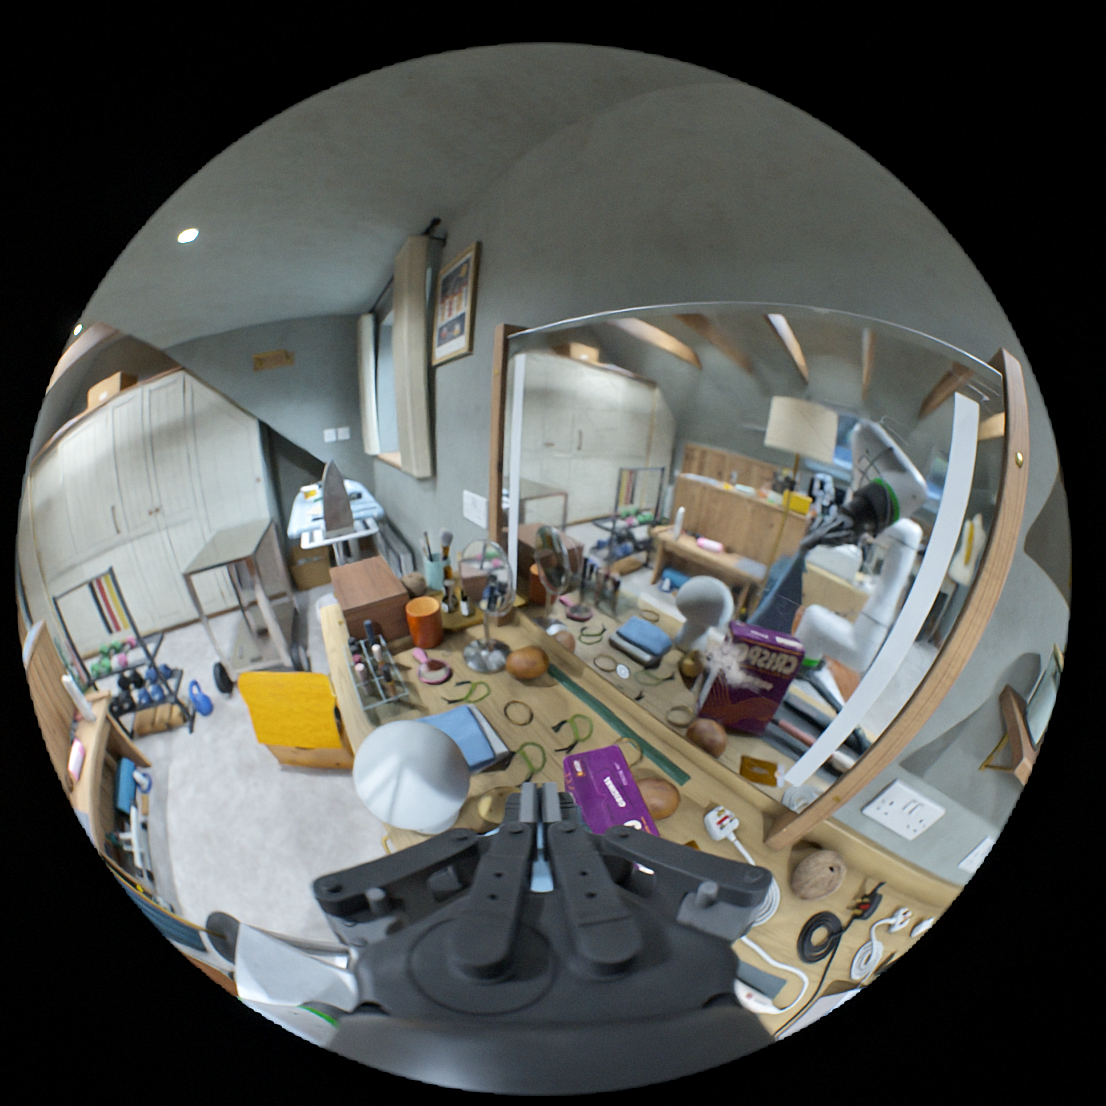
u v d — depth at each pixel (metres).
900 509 0.169
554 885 0.074
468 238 0.648
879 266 0.098
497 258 0.584
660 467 0.385
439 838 0.079
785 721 0.303
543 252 0.474
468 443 0.905
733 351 0.260
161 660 1.149
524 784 0.126
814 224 0.128
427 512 1.328
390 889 0.052
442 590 1.003
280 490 2.255
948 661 0.127
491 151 0.336
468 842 0.079
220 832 0.533
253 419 1.476
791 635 0.290
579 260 0.423
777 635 0.305
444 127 0.207
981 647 0.111
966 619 0.110
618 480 0.444
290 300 1.026
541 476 0.576
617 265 0.375
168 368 1.012
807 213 0.123
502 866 0.063
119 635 0.983
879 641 0.203
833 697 0.250
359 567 0.829
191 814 0.509
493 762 0.493
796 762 0.288
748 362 0.252
